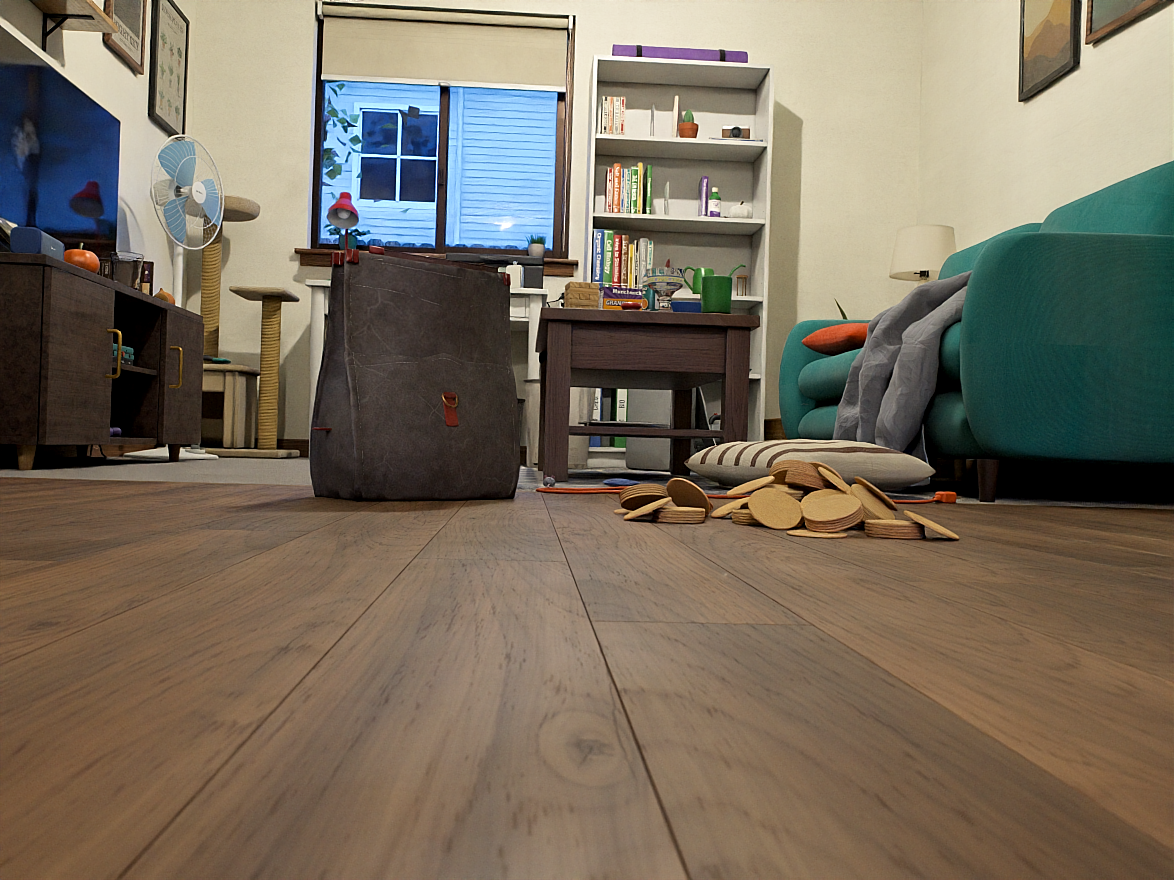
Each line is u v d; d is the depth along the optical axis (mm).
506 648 525
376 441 1687
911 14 5101
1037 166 3905
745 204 5010
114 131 3487
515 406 1900
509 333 1922
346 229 4782
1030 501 2461
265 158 4901
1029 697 452
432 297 1770
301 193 4911
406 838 271
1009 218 4119
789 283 5054
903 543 1209
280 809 290
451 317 1792
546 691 437
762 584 803
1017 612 698
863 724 399
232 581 732
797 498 1462
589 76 5000
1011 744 377
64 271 2572
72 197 3182
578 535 1183
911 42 5100
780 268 5052
